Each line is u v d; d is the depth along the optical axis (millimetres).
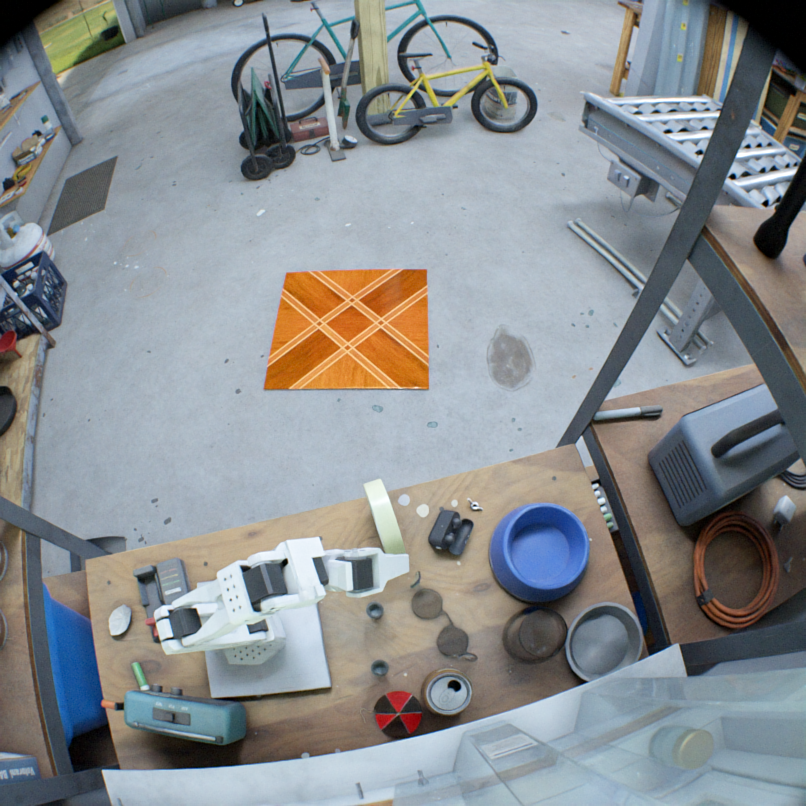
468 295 1990
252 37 3712
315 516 787
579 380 1810
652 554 694
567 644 664
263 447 1749
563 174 2359
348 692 674
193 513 1658
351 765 523
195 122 2833
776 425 610
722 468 588
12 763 421
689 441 619
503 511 777
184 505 1671
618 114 1408
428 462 1701
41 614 612
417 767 520
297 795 506
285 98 2873
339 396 1818
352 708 664
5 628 554
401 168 2388
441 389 1813
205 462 1734
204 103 2977
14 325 1926
